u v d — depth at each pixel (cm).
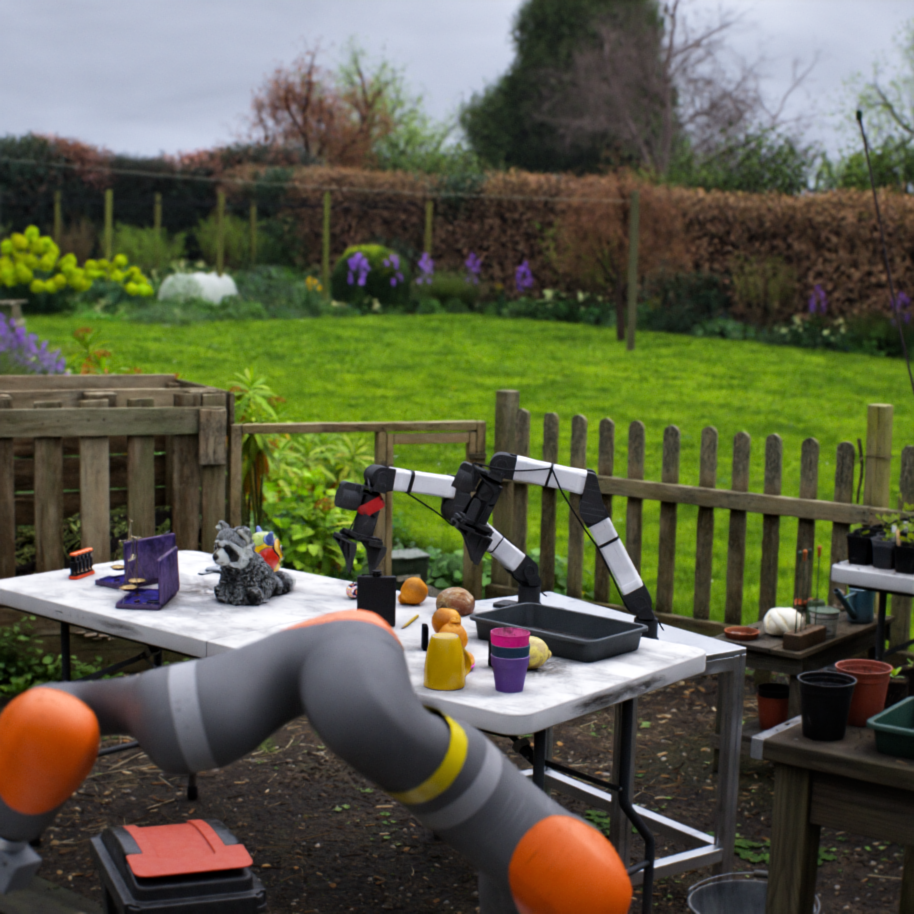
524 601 458.4
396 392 1556.7
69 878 427.2
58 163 2921.8
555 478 413.8
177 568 432.0
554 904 208.6
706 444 642.0
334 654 197.3
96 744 199.6
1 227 2684.4
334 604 428.4
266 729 201.4
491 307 2772.7
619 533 974.1
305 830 472.9
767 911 298.6
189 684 197.7
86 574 454.3
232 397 651.1
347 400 1501.7
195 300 2428.1
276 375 1655.0
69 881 426.2
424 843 464.7
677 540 960.1
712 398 1660.3
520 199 2708.9
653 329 2441.5
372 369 1742.6
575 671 365.1
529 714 331.4
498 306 2631.5
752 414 1547.3
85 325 2100.5
